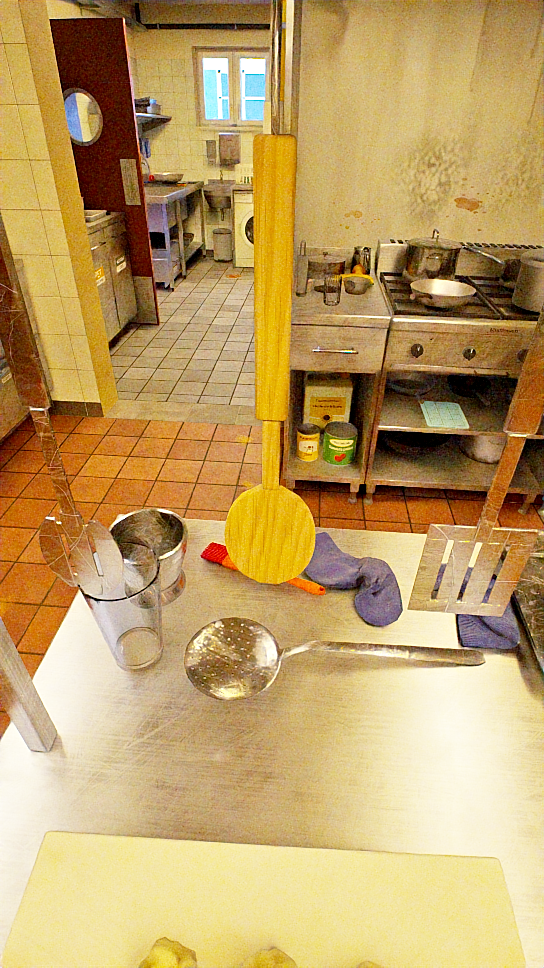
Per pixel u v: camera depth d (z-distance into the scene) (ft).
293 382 7.594
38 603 5.984
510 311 6.405
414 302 6.227
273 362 0.821
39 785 1.622
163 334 13.736
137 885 1.371
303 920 1.315
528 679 1.970
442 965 1.243
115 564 1.158
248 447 8.970
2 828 1.518
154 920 1.309
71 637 2.099
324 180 7.096
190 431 9.410
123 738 1.756
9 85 6.710
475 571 1.078
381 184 7.066
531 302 5.867
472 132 6.613
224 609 2.237
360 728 1.800
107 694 1.891
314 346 6.067
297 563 1.094
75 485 7.948
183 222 21.161
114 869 1.400
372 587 2.252
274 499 0.992
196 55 18.163
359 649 1.975
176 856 1.429
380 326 5.829
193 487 7.962
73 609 2.221
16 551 6.704
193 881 1.381
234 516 1.028
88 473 8.231
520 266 6.575
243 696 1.854
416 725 1.812
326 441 7.408
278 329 0.787
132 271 13.390
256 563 1.105
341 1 5.945
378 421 6.686
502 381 8.092
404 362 6.088
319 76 6.397
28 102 6.812
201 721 1.812
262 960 1.170
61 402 9.664
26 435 9.198
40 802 1.581
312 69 6.360
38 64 6.721
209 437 9.239
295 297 6.349
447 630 2.161
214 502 7.655
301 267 6.152
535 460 7.378
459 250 6.566
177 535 2.287
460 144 6.705
